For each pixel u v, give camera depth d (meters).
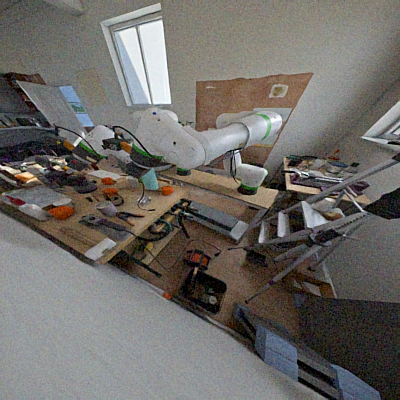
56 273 0.207
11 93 3.365
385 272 0.712
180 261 1.216
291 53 1.415
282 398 0.197
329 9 1.164
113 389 0.074
